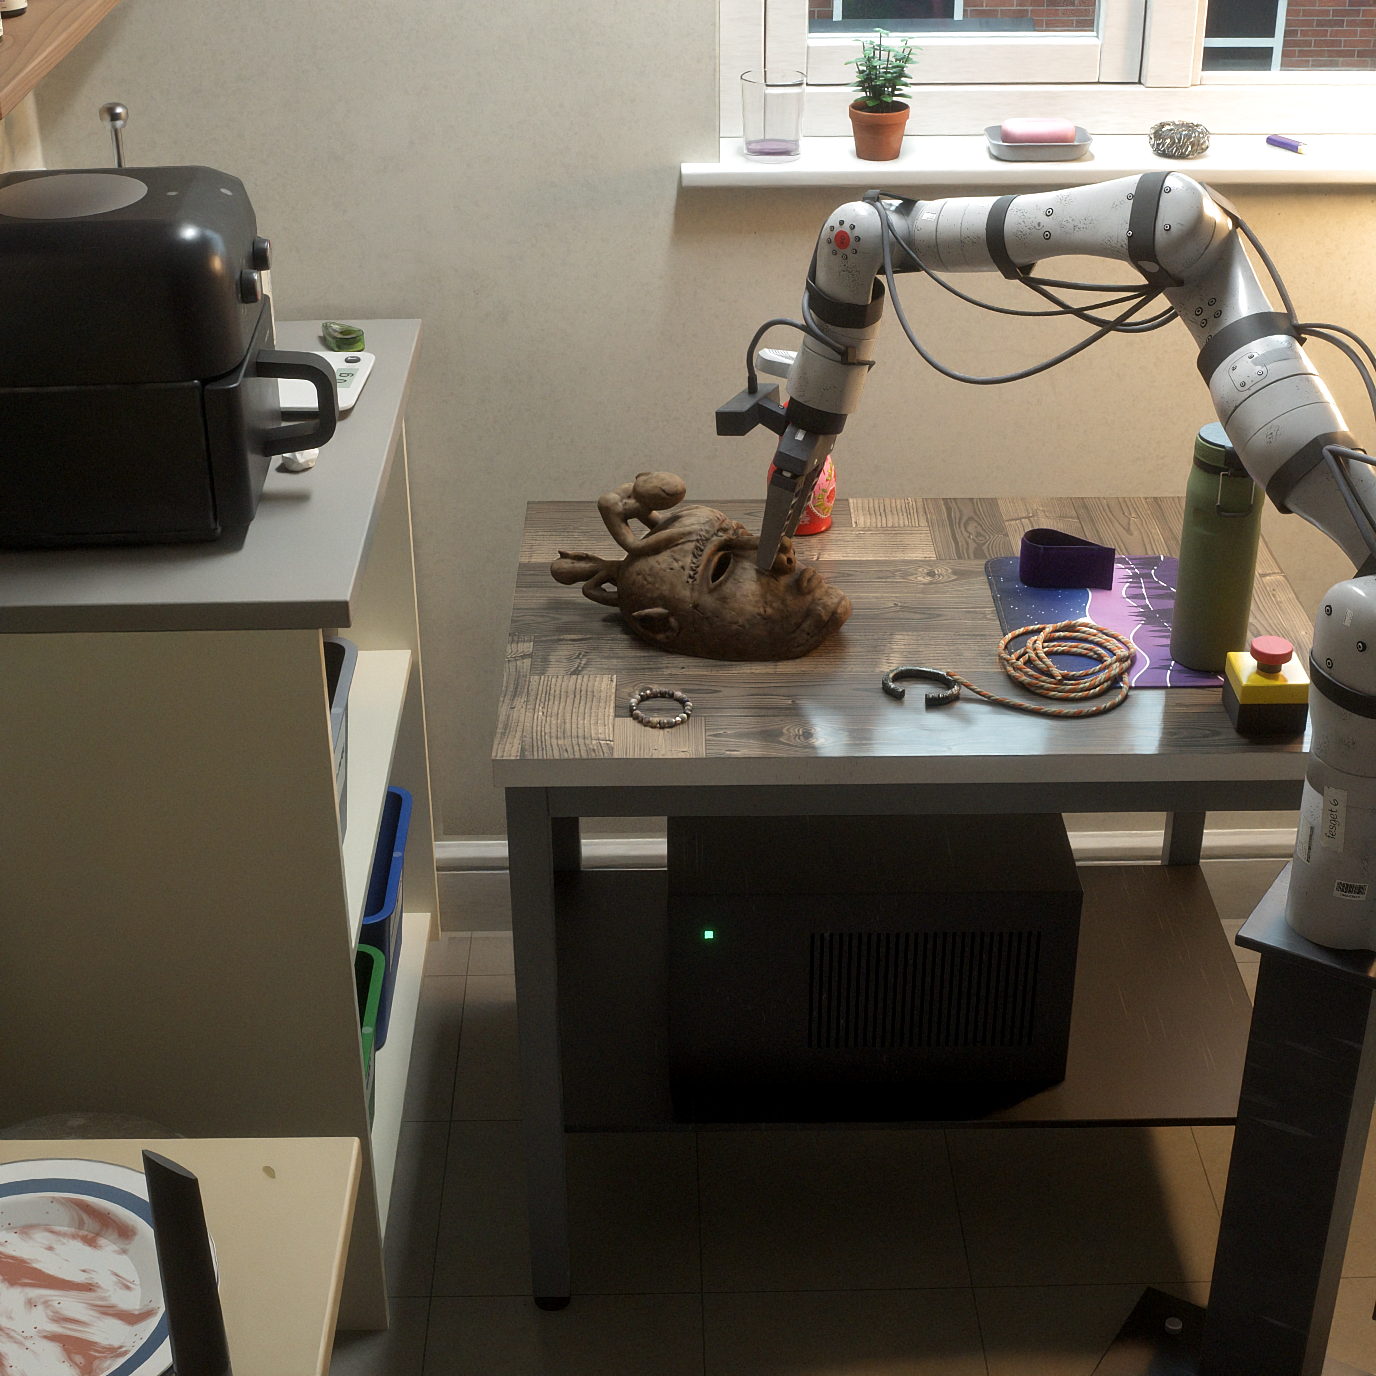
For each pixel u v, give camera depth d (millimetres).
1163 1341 2398
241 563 2077
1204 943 2673
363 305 2684
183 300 1981
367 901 3000
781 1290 2491
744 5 2628
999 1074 2442
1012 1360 2394
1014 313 2028
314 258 2655
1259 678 2125
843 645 2307
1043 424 2773
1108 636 2314
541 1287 2448
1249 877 3090
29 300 1969
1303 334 1908
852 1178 2655
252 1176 1551
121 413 2025
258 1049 2252
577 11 2520
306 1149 1576
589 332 2706
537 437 2771
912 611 2374
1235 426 1874
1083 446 2789
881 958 2366
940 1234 2569
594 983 2613
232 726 2069
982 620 2354
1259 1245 2066
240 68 2544
